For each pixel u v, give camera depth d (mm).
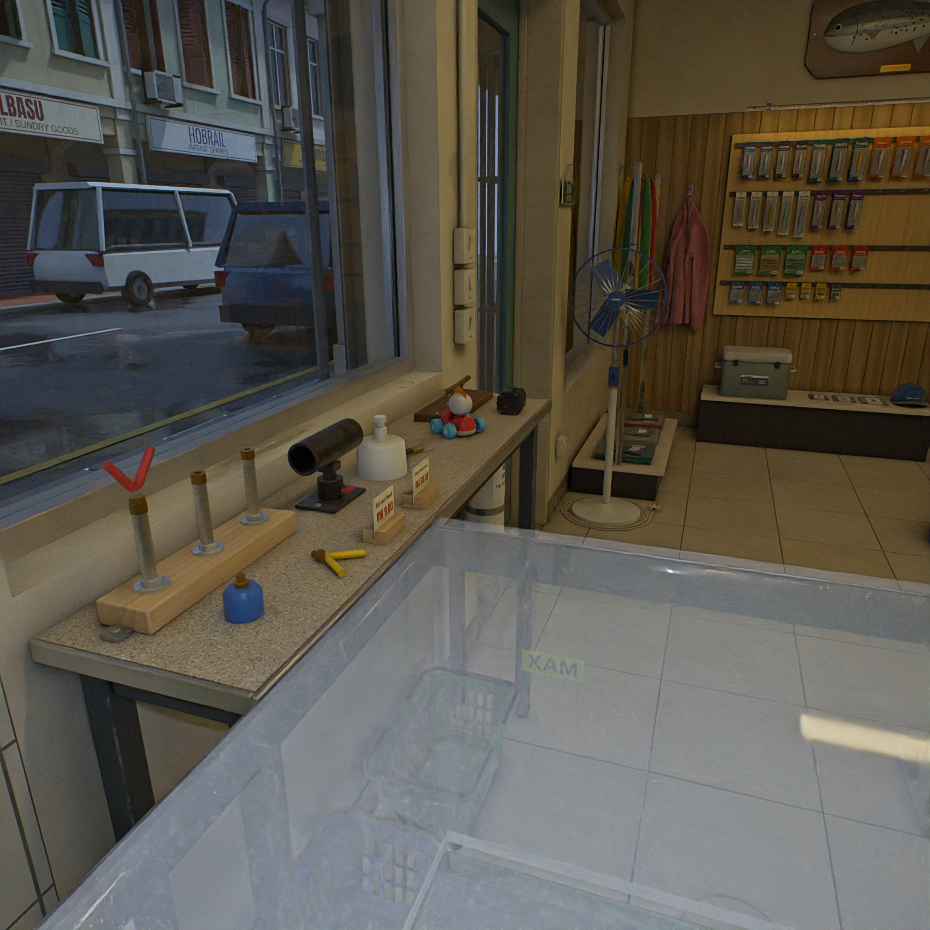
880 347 4200
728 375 4232
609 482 3276
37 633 744
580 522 3225
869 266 4072
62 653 713
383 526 948
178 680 667
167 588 770
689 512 3342
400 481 1170
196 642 724
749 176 4066
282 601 801
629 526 3179
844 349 4267
